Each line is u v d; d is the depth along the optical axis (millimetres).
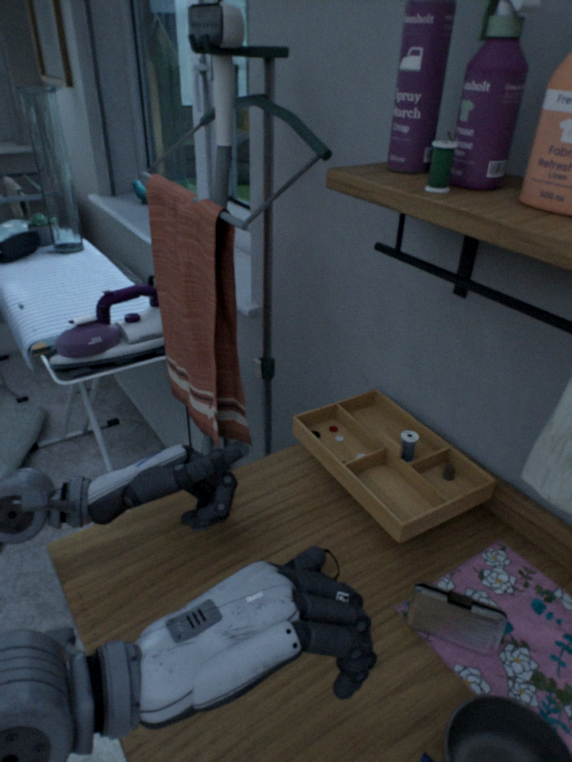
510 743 576
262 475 927
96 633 675
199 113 1731
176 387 1181
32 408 2442
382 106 866
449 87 756
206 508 711
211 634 416
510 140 607
